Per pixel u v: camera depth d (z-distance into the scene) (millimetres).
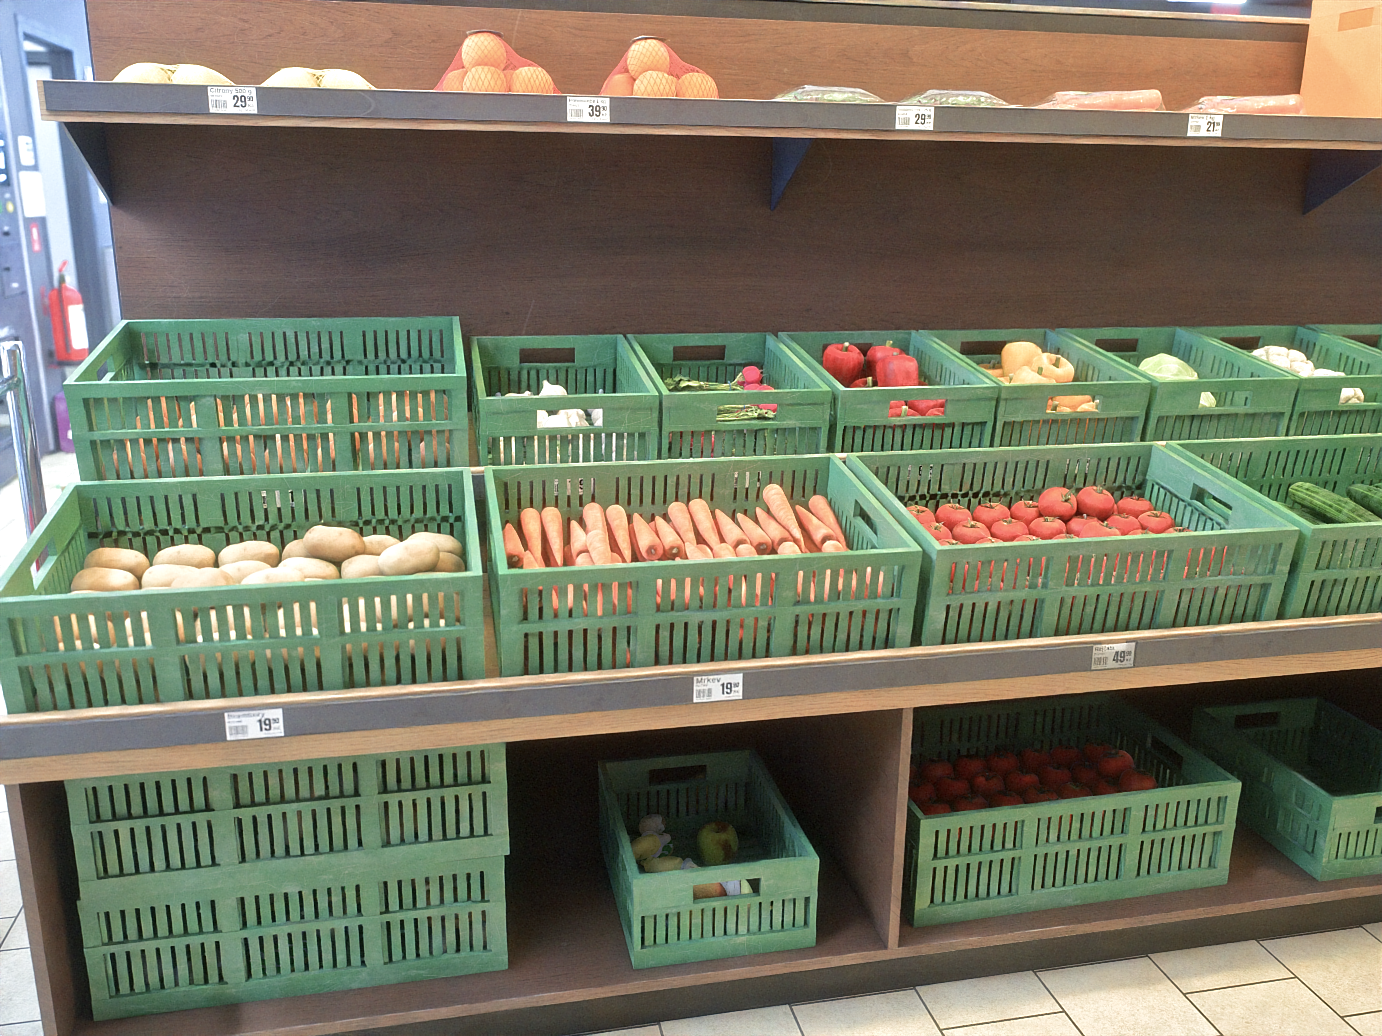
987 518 2067
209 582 1630
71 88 1794
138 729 1502
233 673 1541
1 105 5358
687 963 1861
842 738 2073
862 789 1984
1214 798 2045
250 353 2245
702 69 2287
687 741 2612
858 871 2023
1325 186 2575
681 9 2269
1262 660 1872
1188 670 1848
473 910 1802
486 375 2300
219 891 1706
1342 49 2424
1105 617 1840
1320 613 1898
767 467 2008
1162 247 2594
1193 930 2096
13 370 2191
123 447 1838
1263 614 1866
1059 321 2587
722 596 1651
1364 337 2765
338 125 1894
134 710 1503
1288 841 2177
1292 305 2701
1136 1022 1917
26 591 1549
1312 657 1892
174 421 1838
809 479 2034
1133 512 2125
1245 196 2605
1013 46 2406
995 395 2117
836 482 2001
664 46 2101
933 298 2511
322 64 2142
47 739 1480
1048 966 2046
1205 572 1816
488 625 1838
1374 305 2748
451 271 2285
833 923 1967
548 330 2354
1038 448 2108
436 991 1789
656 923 1843
